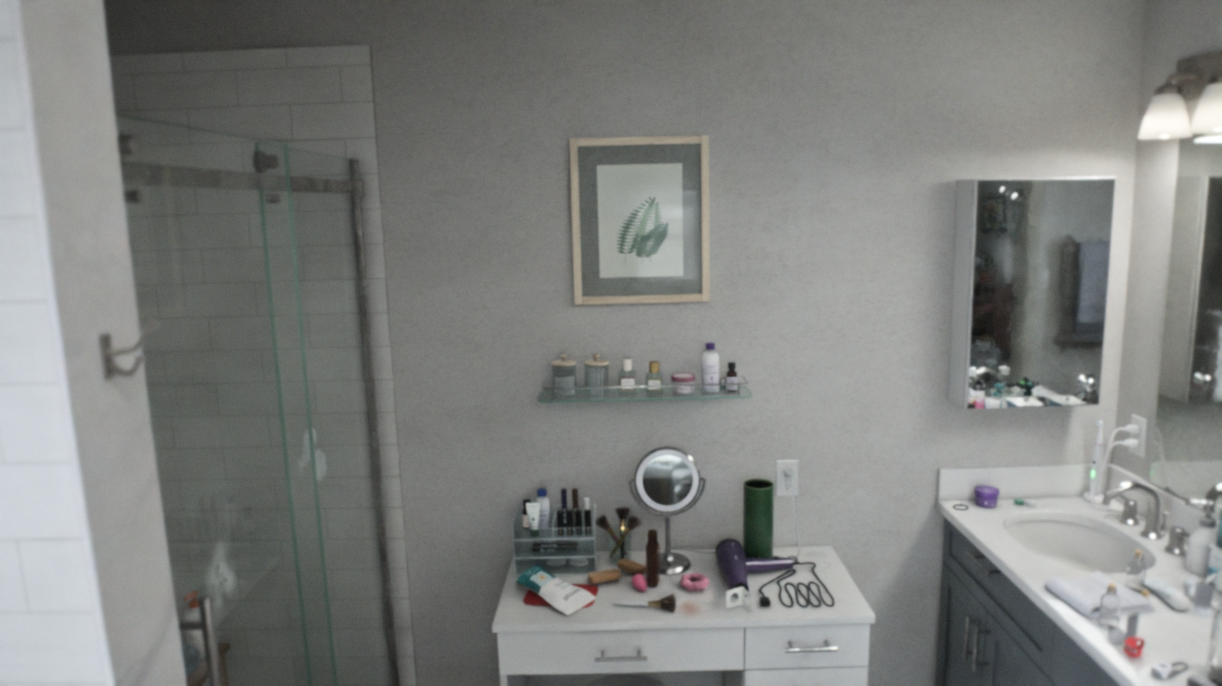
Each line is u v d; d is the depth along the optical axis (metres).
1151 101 2.073
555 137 2.352
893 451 2.510
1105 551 2.303
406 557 2.560
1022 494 2.509
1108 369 2.465
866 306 2.434
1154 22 2.246
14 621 1.037
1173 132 2.022
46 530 1.015
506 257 2.411
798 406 2.486
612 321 2.443
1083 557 2.362
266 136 2.337
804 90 2.328
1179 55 2.149
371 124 2.331
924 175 2.368
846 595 2.217
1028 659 1.996
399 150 2.359
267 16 2.295
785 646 2.128
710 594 2.246
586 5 2.290
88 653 1.044
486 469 2.522
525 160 2.363
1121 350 2.455
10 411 0.989
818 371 2.467
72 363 0.989
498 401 2.485
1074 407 2.485
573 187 2.354
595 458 2.515
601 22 2.298
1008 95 2.329
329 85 2.312
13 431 0.993
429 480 2.528
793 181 2.372
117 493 1.073
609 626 2.107
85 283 1.018
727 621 2.105
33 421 0.991
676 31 2.302
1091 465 2.494
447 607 2.600
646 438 2.504
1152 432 2.314
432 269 2.417
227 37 2.305
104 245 1.058
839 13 2.292
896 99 2.332
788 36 2.303
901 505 2.540
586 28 2.301
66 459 0.999
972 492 2.508
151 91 2.315
